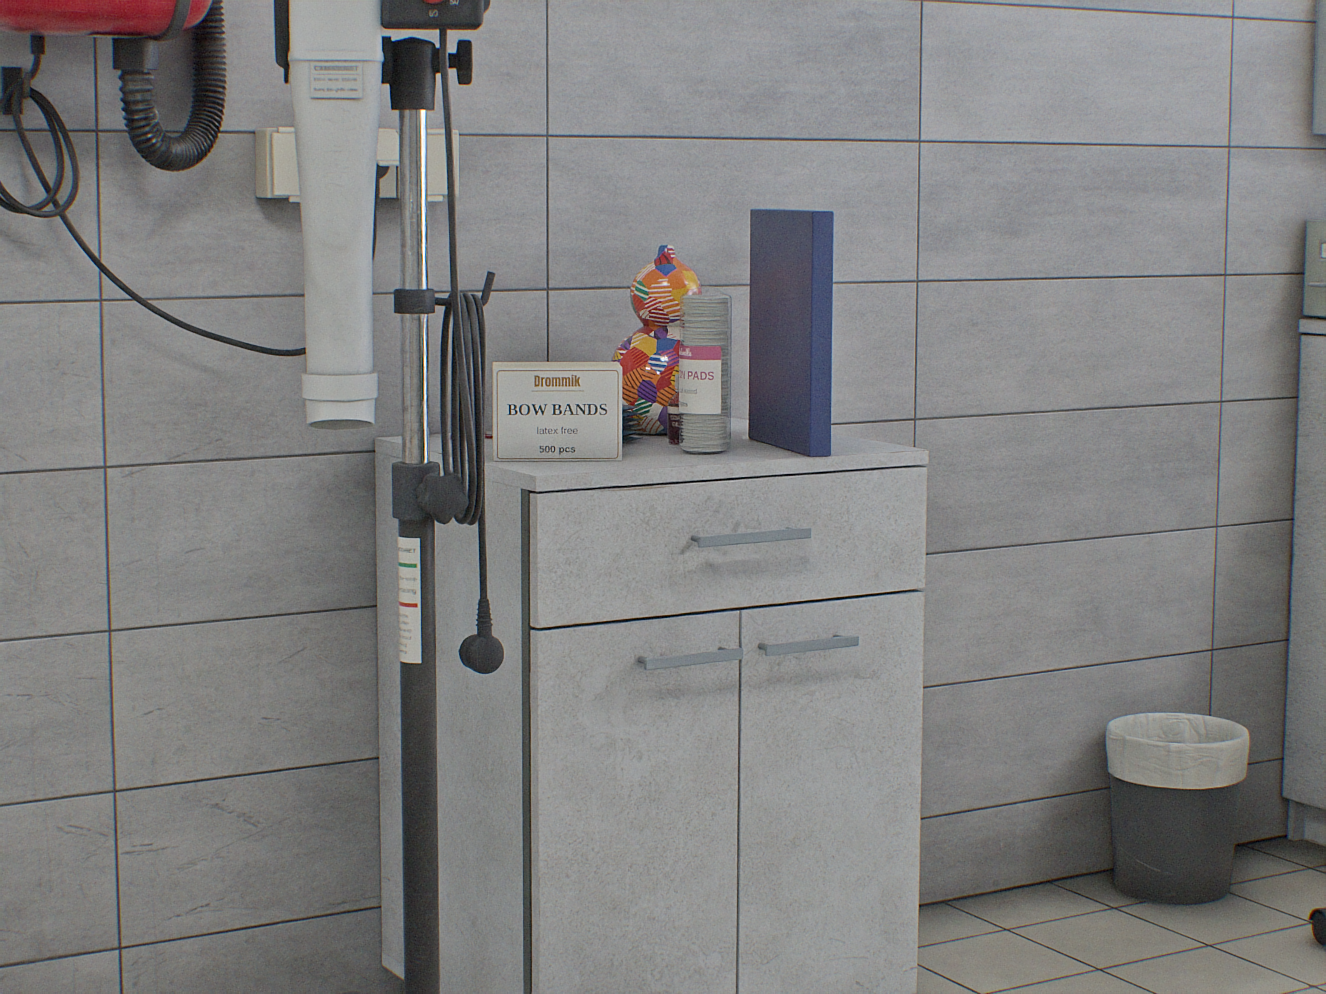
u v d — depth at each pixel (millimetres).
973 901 3575
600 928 2734
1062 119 3509
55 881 2862
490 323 3071
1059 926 3455
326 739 3023
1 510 2776
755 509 2774
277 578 2963
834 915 2903
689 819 2778
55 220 2768
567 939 2713
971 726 3555
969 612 3528
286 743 2995
